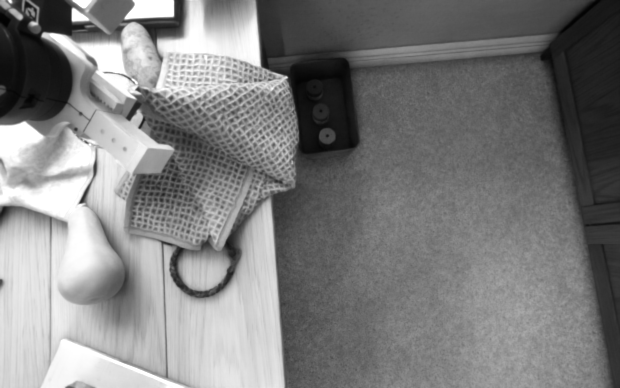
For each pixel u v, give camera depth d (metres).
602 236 1.054
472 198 1.220
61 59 0.236
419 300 1.176
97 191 0.466
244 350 0.440
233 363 0.438
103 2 0.201
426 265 1.191
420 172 1.232
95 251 0.406
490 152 1.241
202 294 0.441
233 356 0.439
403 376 1.145
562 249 1.197
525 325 1.165
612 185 1.011
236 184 0.447
